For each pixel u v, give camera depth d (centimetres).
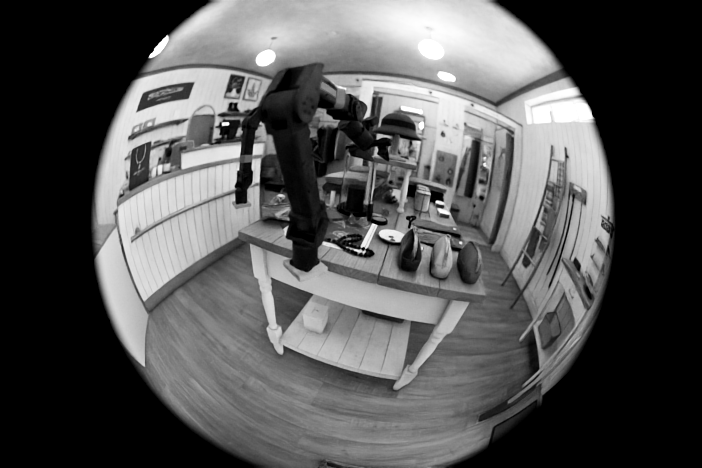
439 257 51.1
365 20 126.9
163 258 92.6
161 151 166.7
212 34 61.7
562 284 58.0
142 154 52.3
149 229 70.5
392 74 326.0
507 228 243.7
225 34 85.4
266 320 116.2
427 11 71.6
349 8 96.2
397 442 36.0
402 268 54.4
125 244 41.8
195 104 201.8
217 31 62.0
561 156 85.7
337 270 55.0
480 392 58.7
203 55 113.3
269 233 64.6
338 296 64.2
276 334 83.3
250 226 67.2
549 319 69.0
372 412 62.3
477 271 48.1
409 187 142.5
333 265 54.8
